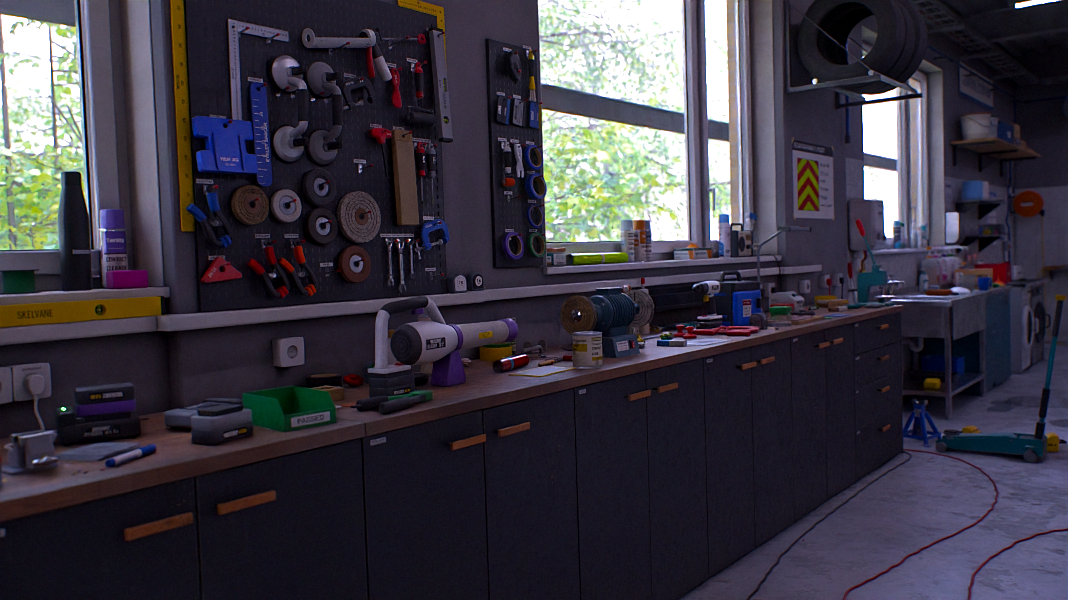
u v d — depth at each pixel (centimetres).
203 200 240.4
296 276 259.2
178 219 236.5
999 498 455.5
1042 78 1123.0
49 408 216.5
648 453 318.6
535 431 267.2
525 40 361.0
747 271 512.0
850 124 664.3
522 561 262.5
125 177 247.4
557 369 296.4
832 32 577.3
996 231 950.6
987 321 766.9
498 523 253.9
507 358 299.5
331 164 274.4
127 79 245.2
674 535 333.4
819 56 545.8
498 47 345.4
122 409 202.7
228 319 242.0
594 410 291.8
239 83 248.2
